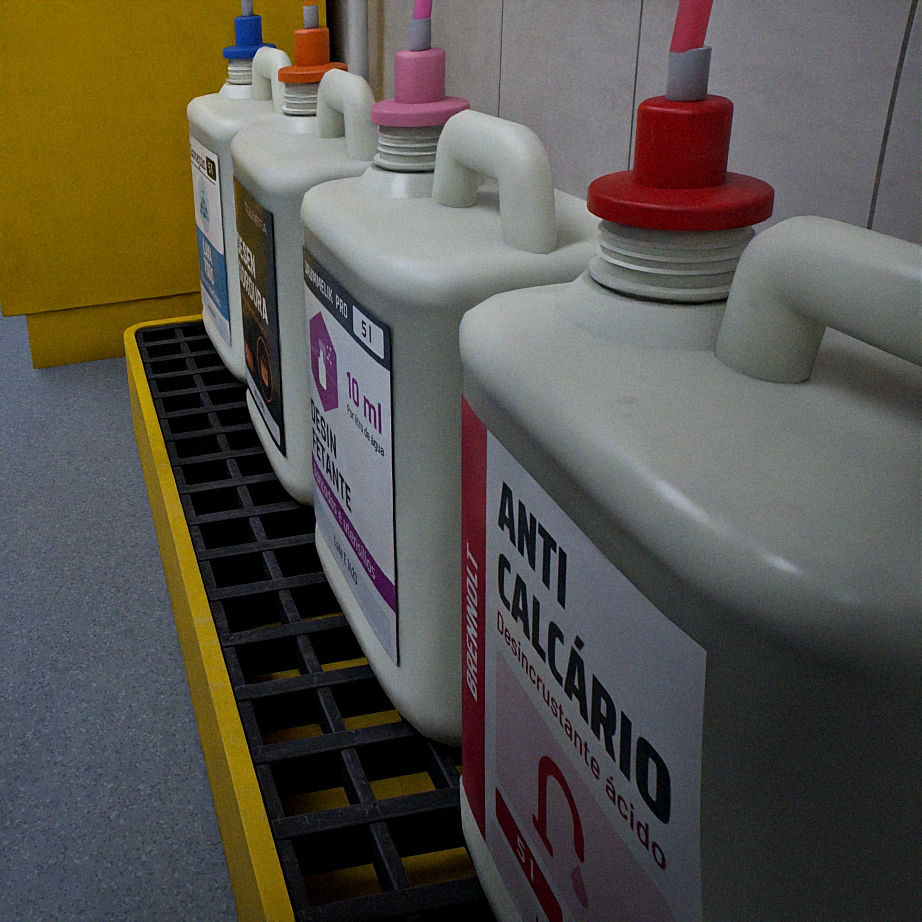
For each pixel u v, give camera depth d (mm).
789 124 492
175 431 826
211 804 587
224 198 806
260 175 616
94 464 985
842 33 457
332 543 549
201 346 986
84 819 585
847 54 456
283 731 619
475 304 385
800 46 481
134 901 534
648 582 237
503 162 399
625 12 612
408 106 488
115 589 788
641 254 301
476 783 379
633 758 254
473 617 359
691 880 242
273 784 459
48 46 1109
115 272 1205
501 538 321
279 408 655
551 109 712
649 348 294
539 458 287
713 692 222
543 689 303
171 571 705
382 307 416
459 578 426
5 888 549
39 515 904
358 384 458
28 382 1196
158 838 569
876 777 202
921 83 424
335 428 509
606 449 251
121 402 1117
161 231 1197
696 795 233
